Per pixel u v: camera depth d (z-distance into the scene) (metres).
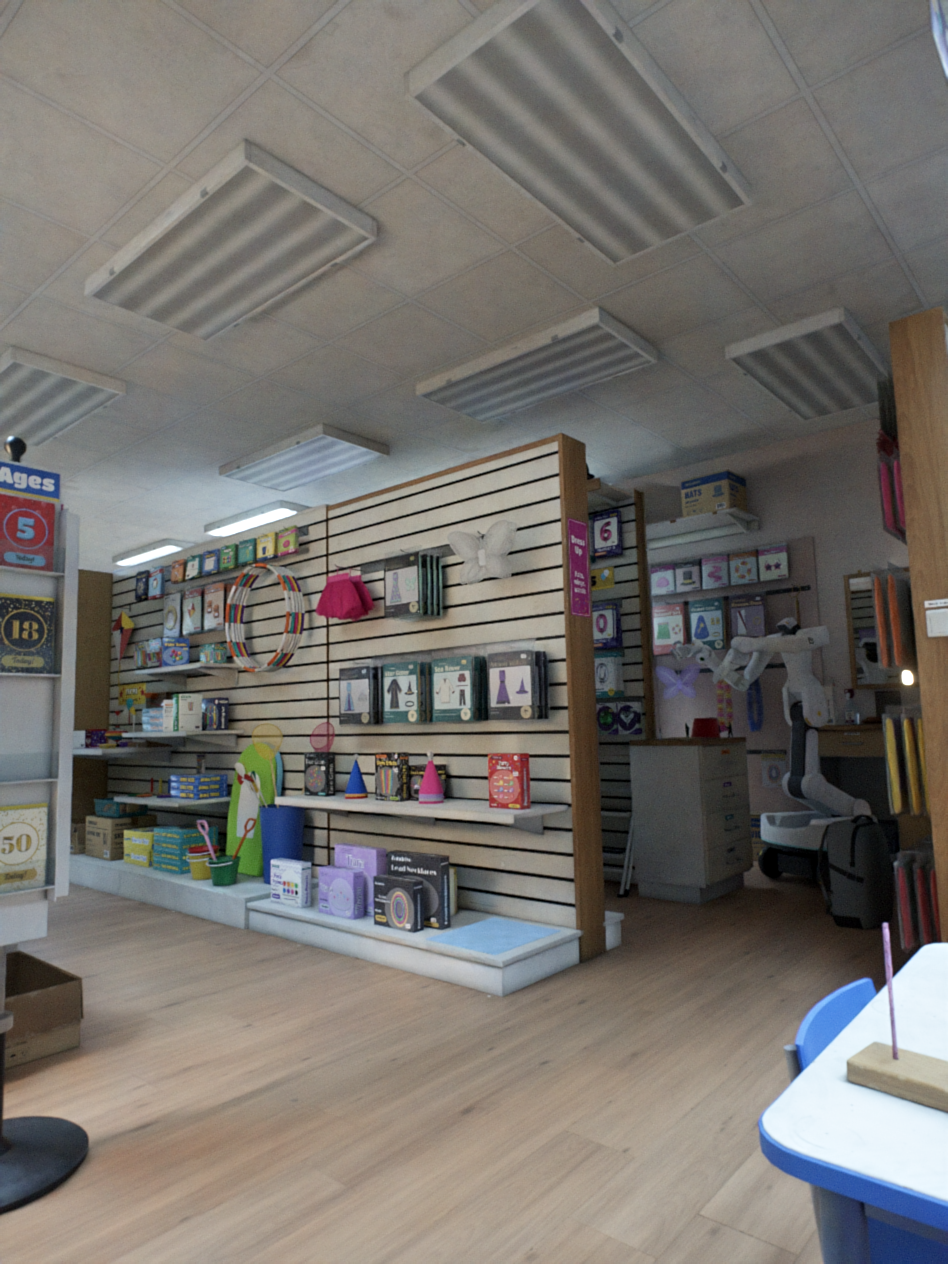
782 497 5.672
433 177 2.866
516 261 3.400
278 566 4.461
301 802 3.805
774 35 2.303
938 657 2.532
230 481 6.316
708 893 4.157
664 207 2.951
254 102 2.503
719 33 2.292
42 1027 2.344
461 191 2.945
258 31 2.249
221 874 4.103
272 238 3.081
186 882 4.232
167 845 4.572
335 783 4.206
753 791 5.651
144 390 4.594
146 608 5.721
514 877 3.388
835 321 3.842
